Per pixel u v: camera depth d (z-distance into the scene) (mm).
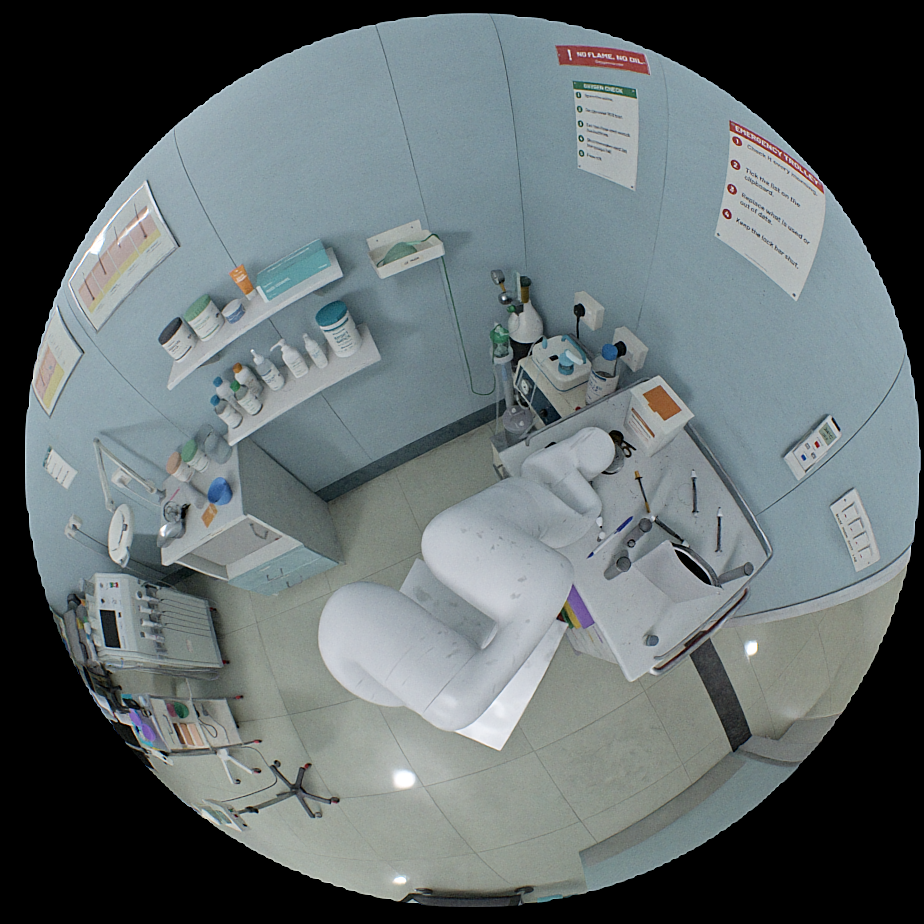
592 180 643
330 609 275
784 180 194
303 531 1449
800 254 276
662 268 642
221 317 759
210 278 715
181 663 1098
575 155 620
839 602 374
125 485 982
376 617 265
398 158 706
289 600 1701
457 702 222
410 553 1760
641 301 783
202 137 311
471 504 325
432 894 559
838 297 242
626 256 731
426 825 1001
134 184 241
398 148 676
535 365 1157
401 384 1516
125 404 789
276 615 1663
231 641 1593
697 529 704
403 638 254
